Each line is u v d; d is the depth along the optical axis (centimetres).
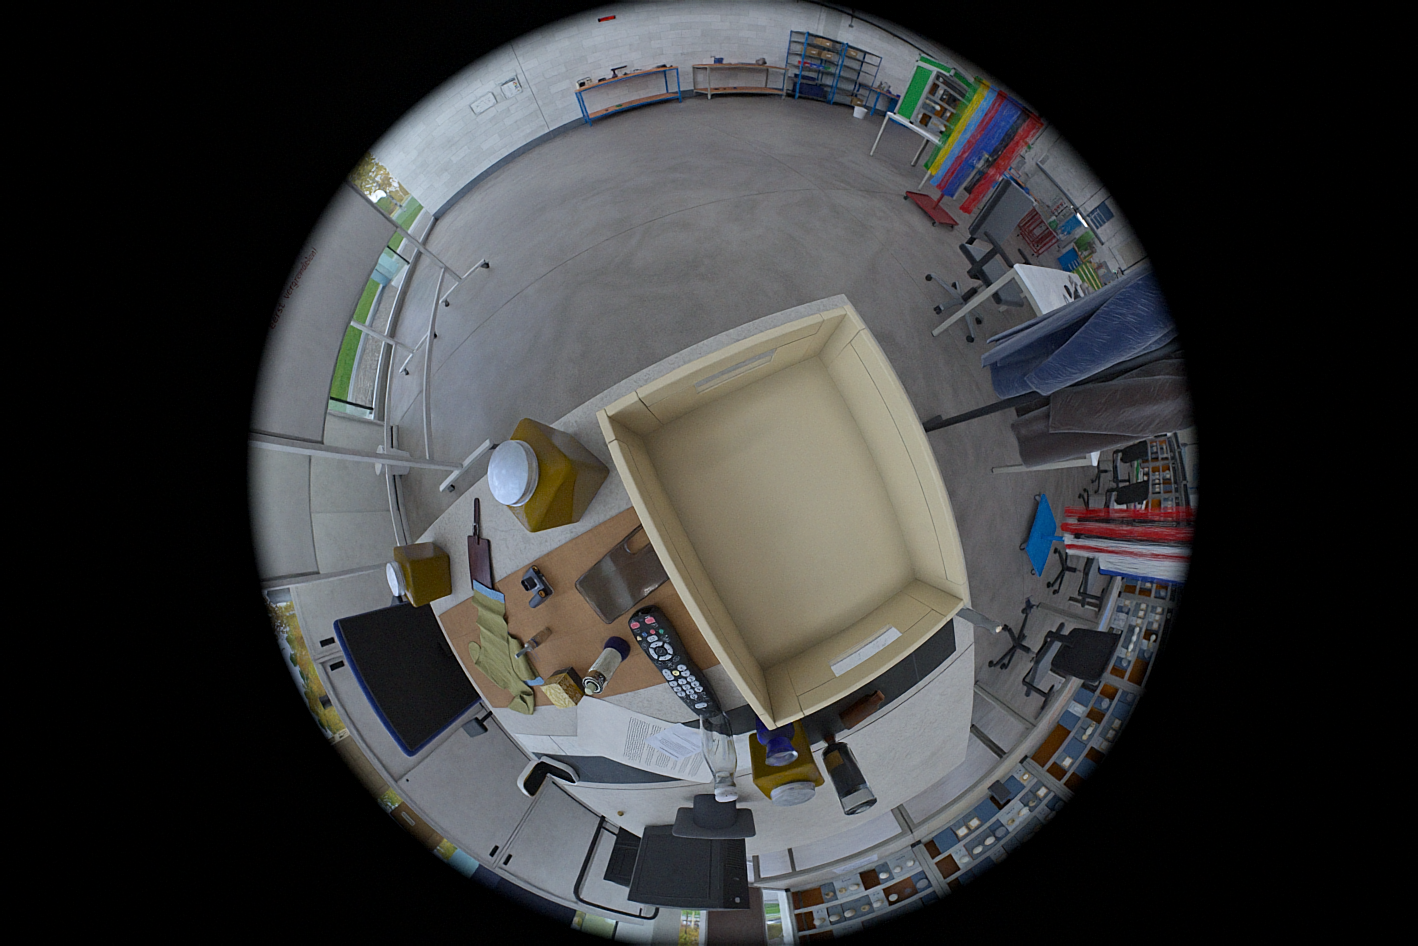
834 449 32.9
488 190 138.2
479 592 31.4
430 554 28.7
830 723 31.0
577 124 146.5
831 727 30.9
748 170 125.7
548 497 23.2
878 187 127.3
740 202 121.4
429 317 119.1
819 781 19.9
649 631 29.1
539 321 115.0
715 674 32.2
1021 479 108.9
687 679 28.9
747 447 32.9
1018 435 46.2
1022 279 42.2
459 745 48.4
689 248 117.7
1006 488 108.5
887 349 113.5
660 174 125.6
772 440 33.0
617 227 120.0
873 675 20.6
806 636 31.2
